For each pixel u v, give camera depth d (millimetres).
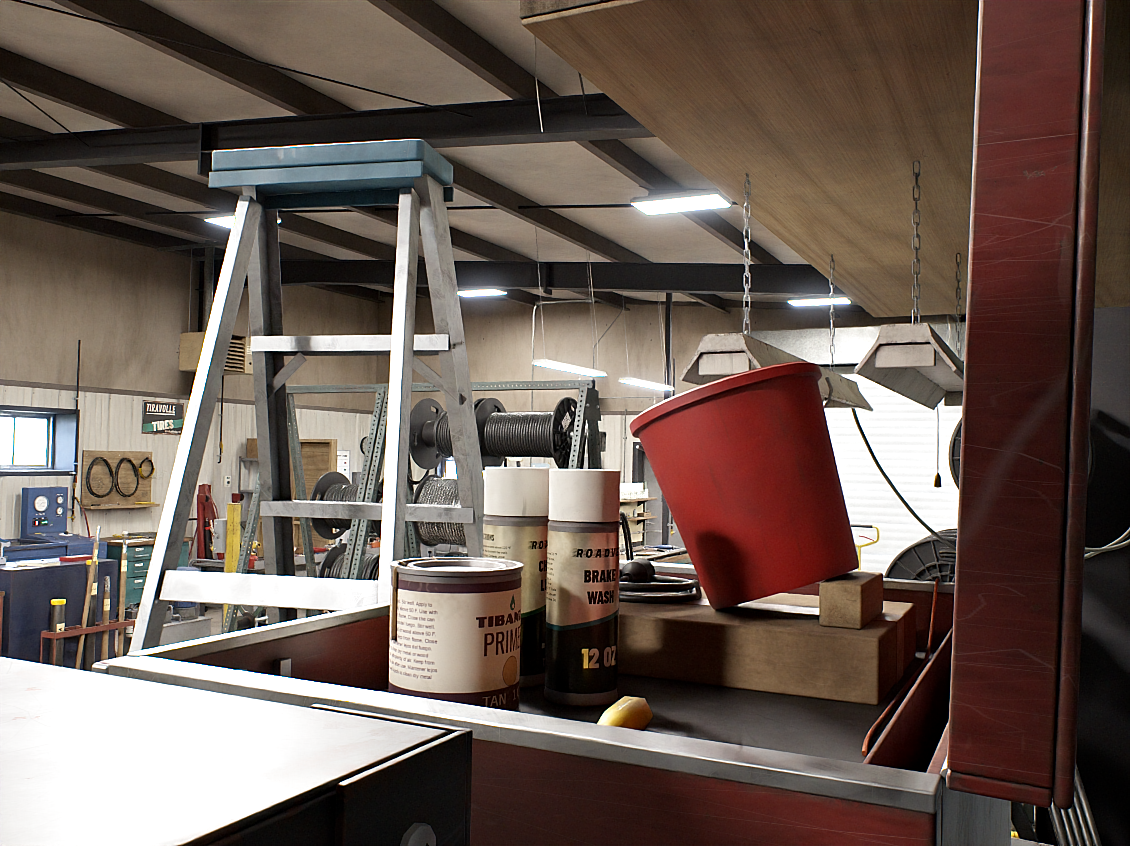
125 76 5849
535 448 5184
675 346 13439
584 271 10039
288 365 1770
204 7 4670
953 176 1459
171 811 134
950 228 1778
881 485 12032
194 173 8339
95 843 123
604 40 1010
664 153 6449
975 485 420
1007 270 418
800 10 934
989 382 419
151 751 161
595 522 868
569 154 6555
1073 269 408
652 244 9496
